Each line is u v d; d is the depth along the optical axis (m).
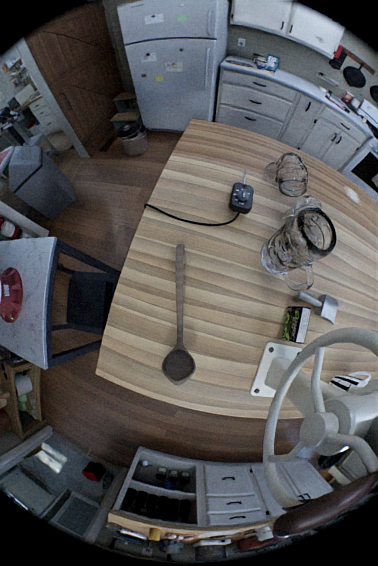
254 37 0.515
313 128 1.050
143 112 1.330
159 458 0.934
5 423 0.510
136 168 1.552
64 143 1.719
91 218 1.456
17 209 1.531
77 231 1.436
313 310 0.422
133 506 0.418
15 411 0.643
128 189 1.504
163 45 0.543
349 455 0.731
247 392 0.386
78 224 1.449
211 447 1.074
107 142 1.651
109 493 0.549
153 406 1.164
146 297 0.433
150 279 0.441
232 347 0.410
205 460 1.037
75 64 0.548
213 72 0.788
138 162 1.568
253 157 0.516
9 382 0.698
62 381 1.179
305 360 0.217
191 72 0.815
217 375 0.397
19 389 0.866
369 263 0.446
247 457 1.030
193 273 0.444
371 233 0.469
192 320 0.423
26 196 1.001
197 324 0.421
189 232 0.463
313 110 0.864
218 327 0.419
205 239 0.459
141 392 0.388
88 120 1.243
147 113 1.341
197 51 0.593
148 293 0.435
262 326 0.418
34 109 1.103
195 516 0.351
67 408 1.122
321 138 1.108
